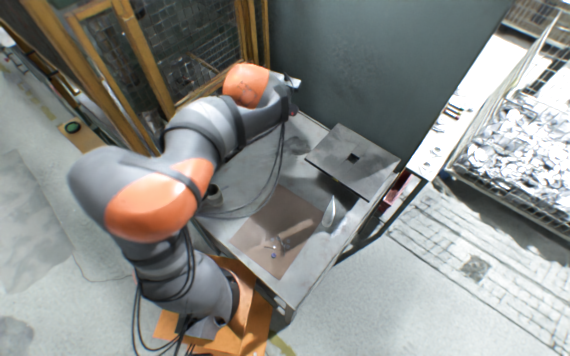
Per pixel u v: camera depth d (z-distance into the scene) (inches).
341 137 46.97
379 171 43.57
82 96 58.84
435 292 71.32
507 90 65.63
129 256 22.95
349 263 74.88
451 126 58.53
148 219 17.11
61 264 74.12
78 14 23.52
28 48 48.45
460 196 85.49
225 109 23.51
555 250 77.15
